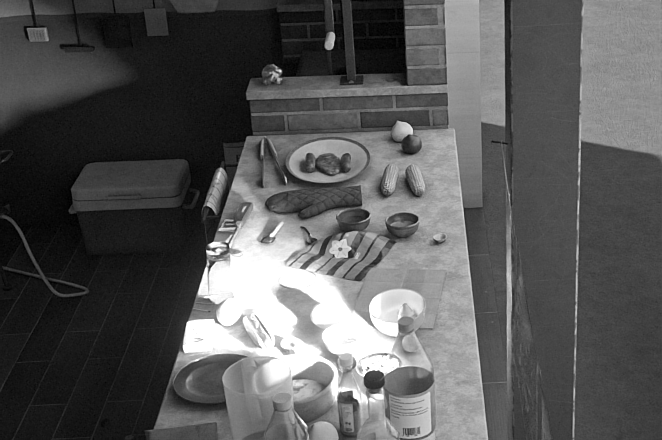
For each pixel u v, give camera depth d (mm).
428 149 3886
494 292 4820
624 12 8485
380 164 3778
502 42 7876
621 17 8372
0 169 5302
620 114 6642
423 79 3977
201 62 5153
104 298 4814
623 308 4699
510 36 1569
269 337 2793
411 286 3046
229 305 2867
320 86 3986
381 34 4991
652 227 5349
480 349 4430
